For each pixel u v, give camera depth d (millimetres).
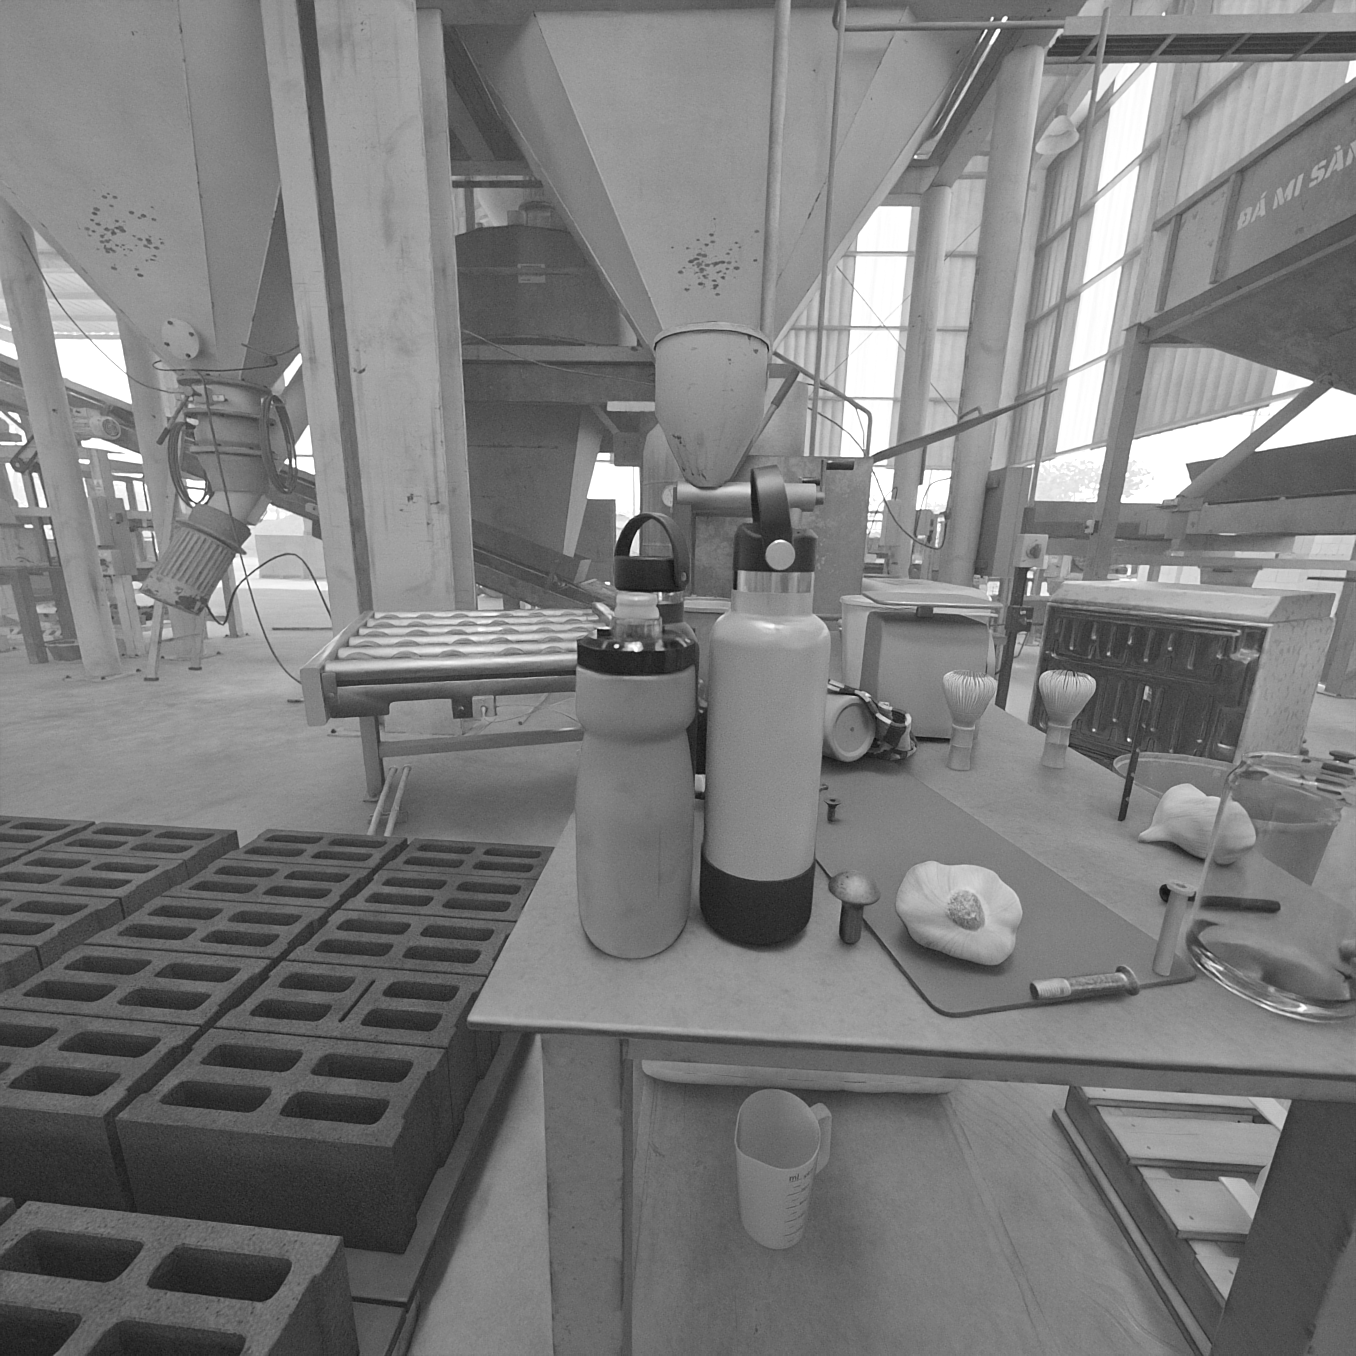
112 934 1132
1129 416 4317
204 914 1225
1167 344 4228
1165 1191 899
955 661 737
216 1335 576
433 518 2979
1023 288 10175
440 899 1265
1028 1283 742
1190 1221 860
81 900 1233
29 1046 932
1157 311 3974
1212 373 6631
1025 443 10571
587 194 3167
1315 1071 288
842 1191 839
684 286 3294
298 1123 777
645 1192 832
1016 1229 958
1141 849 497
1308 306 3263
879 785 608
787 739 330
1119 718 2356
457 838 2160
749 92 2839
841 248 3524
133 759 2832
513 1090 1178
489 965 1073
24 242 3719
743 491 1166
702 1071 964
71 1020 932
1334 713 4194
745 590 330
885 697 756
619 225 3160
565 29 2752
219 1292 654
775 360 11040
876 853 473
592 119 2924
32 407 3899
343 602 3112
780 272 3234
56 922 1162
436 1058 879
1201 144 6890
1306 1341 369
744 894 352
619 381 4017
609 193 3082
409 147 2612
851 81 2799
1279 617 1967
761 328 2461
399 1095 820
